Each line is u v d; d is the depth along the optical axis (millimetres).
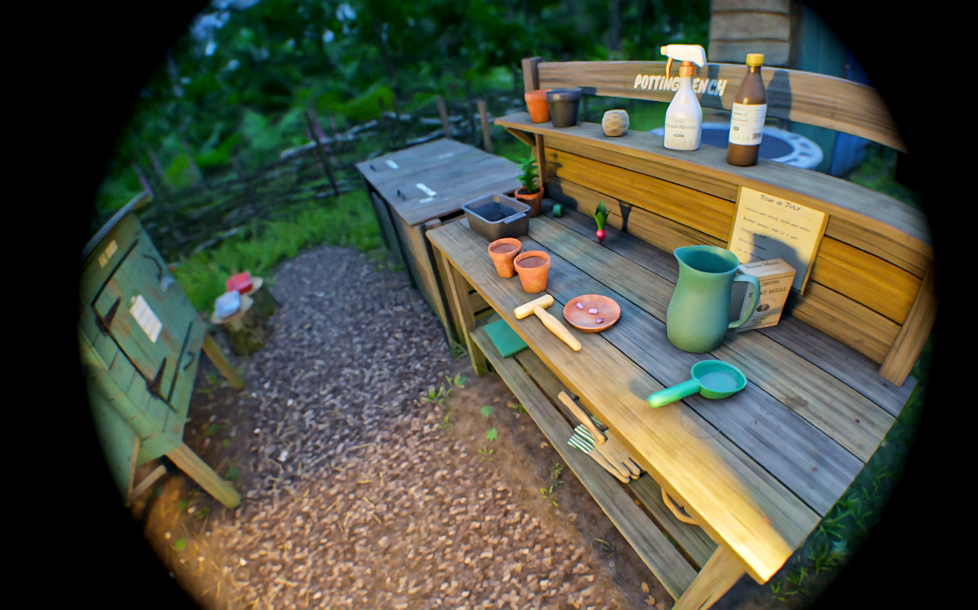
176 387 1416
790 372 734
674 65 874
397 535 1403
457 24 17114
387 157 2985
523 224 1368
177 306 1690
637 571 1189
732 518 535
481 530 1383
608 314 953
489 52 9401
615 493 1108
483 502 1472
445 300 2056
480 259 1305
